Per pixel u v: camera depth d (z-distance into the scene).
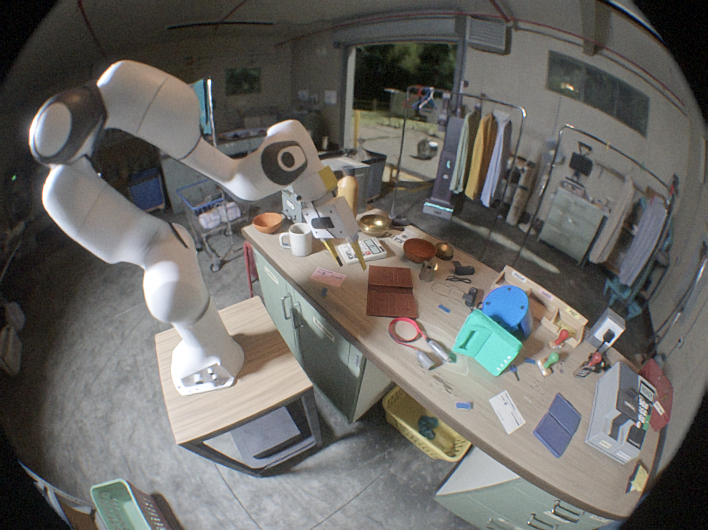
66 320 1.347
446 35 2.804
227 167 0.464
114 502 0.396
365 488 0.894
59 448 0.449
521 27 1.995
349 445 1.087
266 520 0.701
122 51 2.628
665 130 0.868
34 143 0.102
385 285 0.758
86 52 1.568
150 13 1.660
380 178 3.227
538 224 3.275
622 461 0.171
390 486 0.897
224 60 4.648
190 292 0.342
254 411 0.507
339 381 0.892
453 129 2.553
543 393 0.447
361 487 0.896
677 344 0.639
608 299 1.970
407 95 2.077
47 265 1.876
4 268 0.740
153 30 2.377
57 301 1.476
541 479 0.270
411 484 0.899
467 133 1.693
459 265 0.808
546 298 0.675
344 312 0.671
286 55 5.780
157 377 1.238
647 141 1.279
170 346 0.615
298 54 5.658
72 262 2.016
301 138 0.481
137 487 0.611
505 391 0.468
